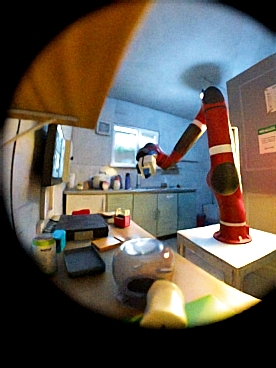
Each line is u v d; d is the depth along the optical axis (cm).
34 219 53.2
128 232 75.7
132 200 216.2
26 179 43.8
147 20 130.1
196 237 77.5
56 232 51.9
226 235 71.9
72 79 16.7
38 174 59.1
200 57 179.7
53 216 95.4
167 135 337.3
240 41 149.3
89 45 12.0
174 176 334.9
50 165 51.7
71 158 128.5
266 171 105.7
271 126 104.0
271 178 102.0
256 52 161.9
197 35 147.2
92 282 34.3
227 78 218.1
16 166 34.6
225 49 163.7
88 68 15.1
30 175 48.0
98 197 192.0
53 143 53.0
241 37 143.6
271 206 99.9
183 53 174.3
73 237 59.8
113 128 273.6
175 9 117.6
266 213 102.4
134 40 154.8
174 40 155.3
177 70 206.0
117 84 238.4
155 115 325.7
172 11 119.9
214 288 33.6
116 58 13.9
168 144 336.2
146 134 315.6
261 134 110.8
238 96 131.0
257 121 114.2
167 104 306.0
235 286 46.2
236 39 147.3
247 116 122.4
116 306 26.8
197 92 260.6
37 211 58.4
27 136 41.7
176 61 188.5
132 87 247.8
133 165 291.6
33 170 51.4
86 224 69.1
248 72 121.9
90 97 21.2
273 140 102.4
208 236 78.7
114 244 56.7
